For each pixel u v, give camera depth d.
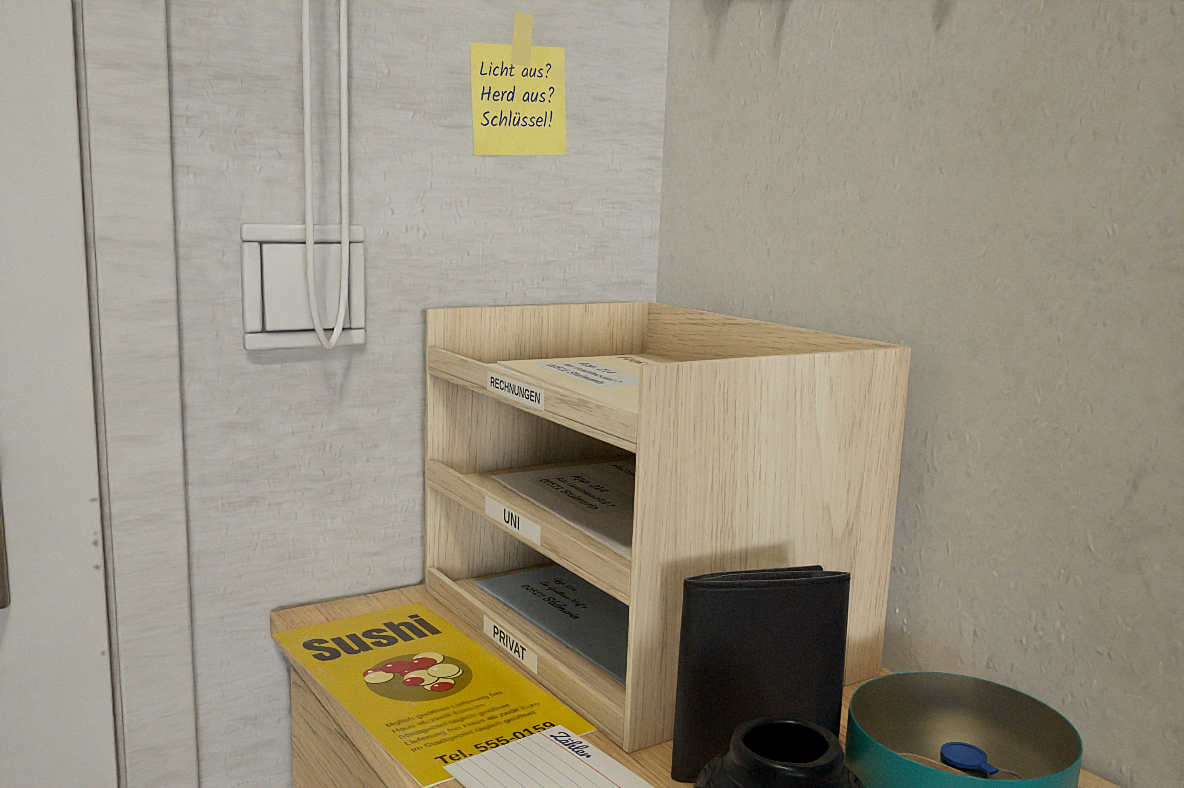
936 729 0.574
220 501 0.685
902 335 0.635
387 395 0.735
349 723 0.580
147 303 0.627
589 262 0.805
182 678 0.680
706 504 0.539
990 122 0.572
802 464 0.572
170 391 0.644
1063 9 0.530
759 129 0.727
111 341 0.620
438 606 0.727
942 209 0.603
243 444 0.686
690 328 0.768
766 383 0.547
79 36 0.582
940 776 0.470
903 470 0.642
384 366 0.729
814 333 0.662
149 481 0.647
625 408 0.578
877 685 0.561
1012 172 0.562
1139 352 0.511
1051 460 0.556
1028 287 0.560
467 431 0.746
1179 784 0.510
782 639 0.510
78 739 0.637
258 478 0.696
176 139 0.630
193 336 0.657
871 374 0.589
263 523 0.703
